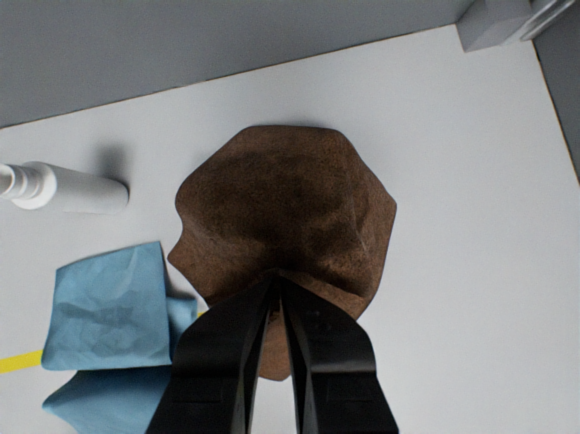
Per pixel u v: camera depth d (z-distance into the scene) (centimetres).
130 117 23.6
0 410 21.7
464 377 21.7
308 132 18.7
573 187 22.8
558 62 22.3
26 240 22.8
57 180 15.7
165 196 23.0
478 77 23.6
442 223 22.7
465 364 21.7
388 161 23.1
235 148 19.8
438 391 21.6
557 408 21.4
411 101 23.5
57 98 21.5
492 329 21.9
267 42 20.8
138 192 23.0
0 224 22.9
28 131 23.5
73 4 14.3
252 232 16.9
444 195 22.8
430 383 21.6
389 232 21.8
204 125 23.5
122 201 22.0
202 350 6.1
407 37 24.0
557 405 21.4
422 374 21.7
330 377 6.1
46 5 14.0
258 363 9.3
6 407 21.7
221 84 23.8
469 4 22.0
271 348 18.3
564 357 21.7
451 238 22.5
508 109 23.4
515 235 22.5
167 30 17.4
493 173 23.0
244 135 20.7
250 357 9.4
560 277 22.2
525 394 21.5
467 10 22.4
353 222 17.8
